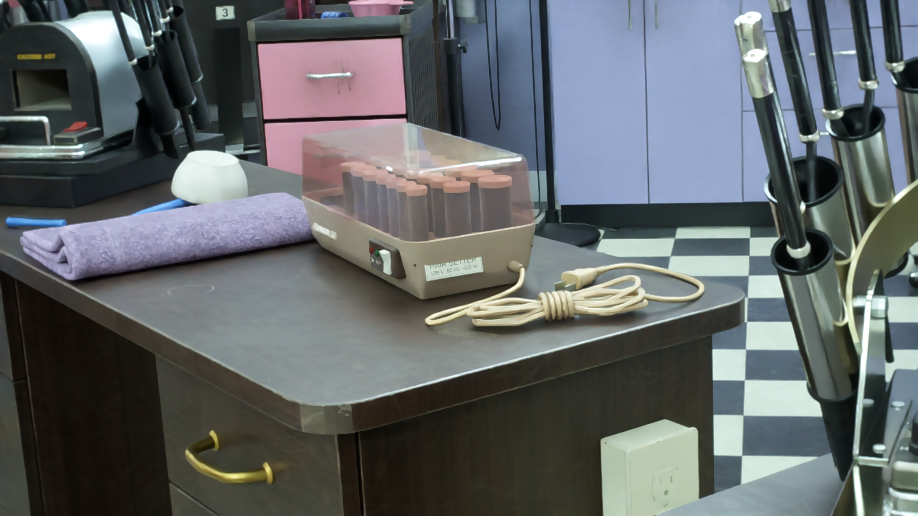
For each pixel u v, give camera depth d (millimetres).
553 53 4928
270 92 3508
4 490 2114
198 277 1621
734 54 4820
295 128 3522
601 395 1389
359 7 3544
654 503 1389
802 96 880
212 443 1440
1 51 2115
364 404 1204
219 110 4268
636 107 4920
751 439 3145
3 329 1975
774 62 4803
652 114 4916
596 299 1396
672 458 1392
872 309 891
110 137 2100
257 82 3504
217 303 1513
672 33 4841
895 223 955
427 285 1469
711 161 4917
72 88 2093
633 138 4947
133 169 2128
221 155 2015
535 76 5478
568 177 5019
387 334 1375
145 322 1460
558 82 4948
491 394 1273
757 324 3930
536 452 1357
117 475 2089
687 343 1439
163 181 2184
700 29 4821
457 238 1463
